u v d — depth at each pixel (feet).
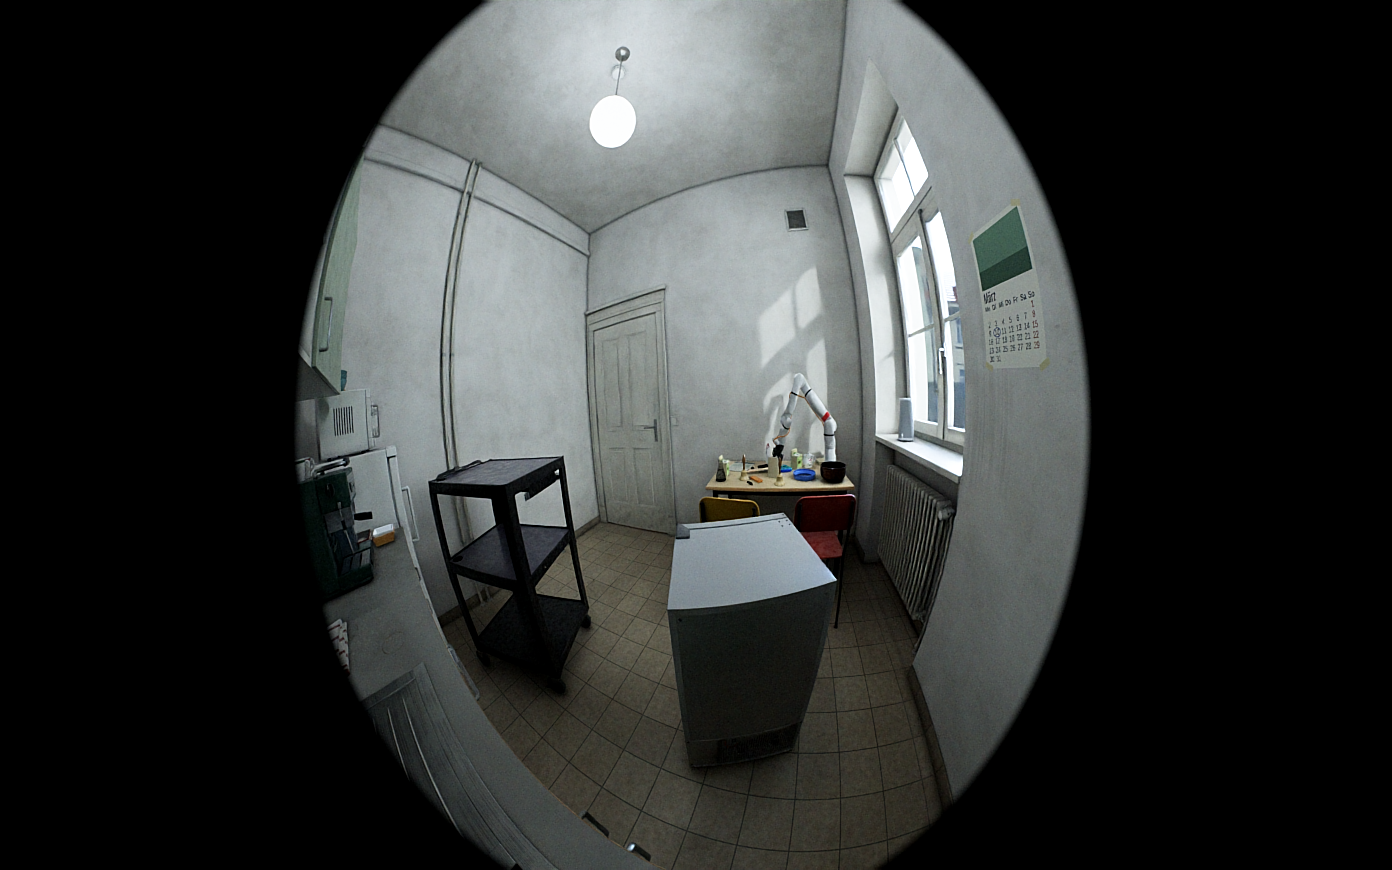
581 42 1.994
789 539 2.589
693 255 7.791
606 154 5.439
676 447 8.682
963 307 1.726
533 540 3.952
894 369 5.025
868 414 5.897
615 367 9.312
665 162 6.204
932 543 2.729
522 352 6.642
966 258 1.446
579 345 9.269
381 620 0.586
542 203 6.556
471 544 3.401
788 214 6.510
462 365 4.632
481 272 4.845
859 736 1.844
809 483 5.215
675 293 8.157
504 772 0.371
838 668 3.130
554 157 4.894
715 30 2.191
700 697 1.892
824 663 3.340
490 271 5.137
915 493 3.511
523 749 1.782
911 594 3.117
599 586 6.178
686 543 2.777
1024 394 0.858
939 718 1.137
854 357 6.351
